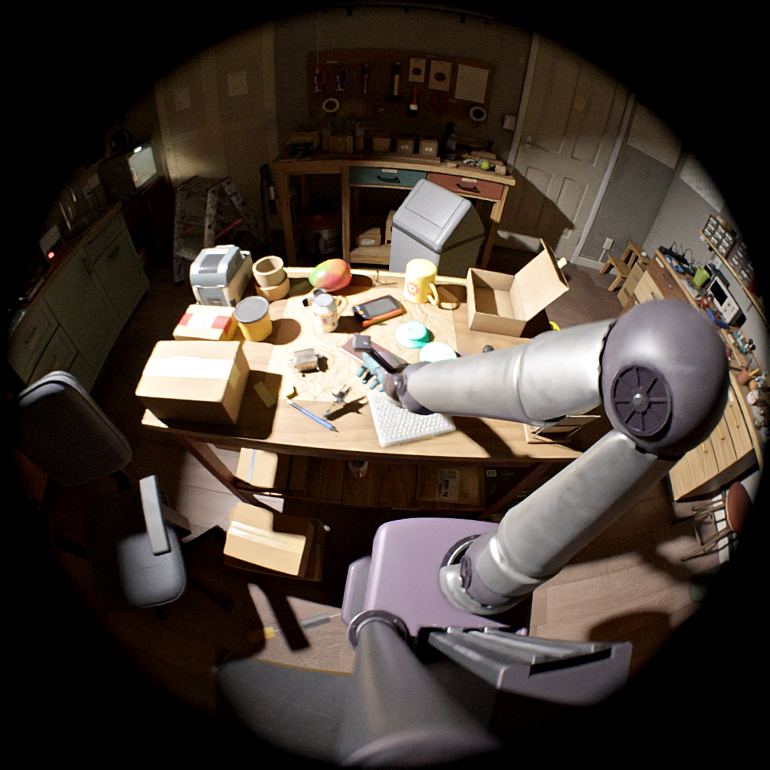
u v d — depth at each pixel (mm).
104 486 1366
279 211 1945
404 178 1742
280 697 927
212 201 1761
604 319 2333
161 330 2013
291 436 727
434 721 62
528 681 170
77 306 1375
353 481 1256
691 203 1600
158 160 1948
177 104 1592
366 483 1255
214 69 1390
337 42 1344
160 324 2045
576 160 1928
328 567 1315
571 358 204
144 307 2143
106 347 1722
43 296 1054
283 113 1806
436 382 391
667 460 151
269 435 724
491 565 331
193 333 804
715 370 115
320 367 834
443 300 995
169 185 2197
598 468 189
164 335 1988
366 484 1253
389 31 1273
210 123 1790
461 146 1975
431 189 1541
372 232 2231
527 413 252
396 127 1932
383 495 1232
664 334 134
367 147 1801
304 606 1203
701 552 1256
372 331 908
